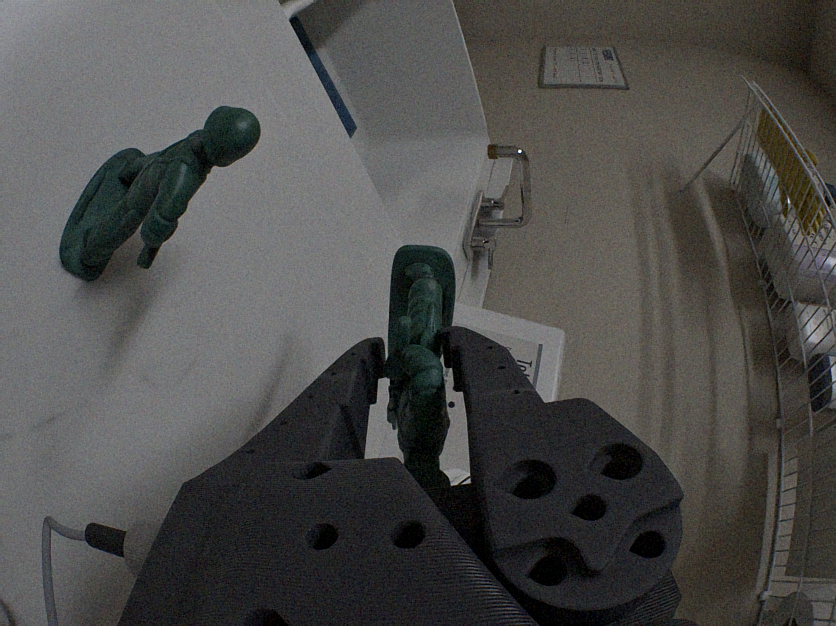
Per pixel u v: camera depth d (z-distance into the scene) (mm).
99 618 94
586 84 1097
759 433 451
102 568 104
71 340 104
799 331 411
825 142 659
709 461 470
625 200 797
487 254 791
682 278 651
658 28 1171
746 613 304
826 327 388
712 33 1042
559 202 853
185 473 156
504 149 611
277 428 70
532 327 434
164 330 145
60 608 77
